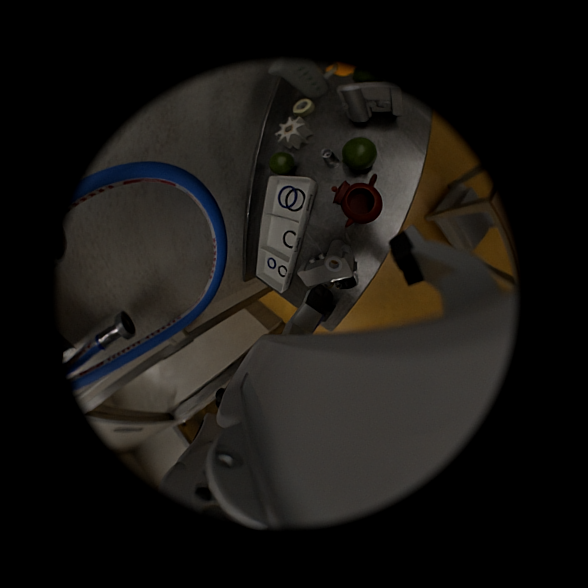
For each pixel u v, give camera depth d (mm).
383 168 111
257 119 124
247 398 58
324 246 276
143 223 131
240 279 534
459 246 227
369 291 925
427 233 430
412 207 430
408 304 711
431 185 244
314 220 260
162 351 316
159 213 153
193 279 338
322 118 94
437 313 527
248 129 142
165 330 218
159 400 654
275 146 196
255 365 77
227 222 328
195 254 301
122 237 99
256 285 661
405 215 133
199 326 455
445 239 339
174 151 82
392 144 66
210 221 214
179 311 340
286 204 274
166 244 210
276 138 175
